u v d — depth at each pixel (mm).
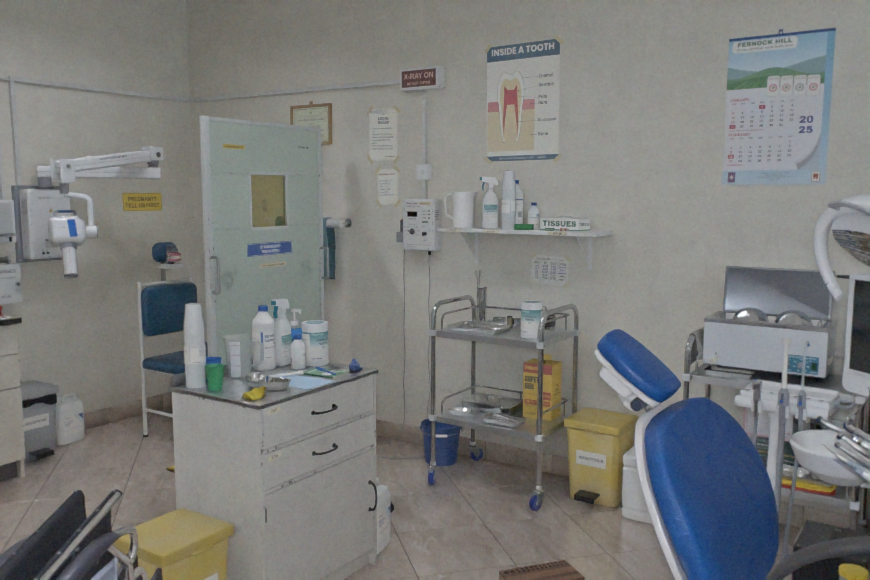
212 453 2769
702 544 1634
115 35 5044
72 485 4094
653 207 3813
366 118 4710
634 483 3622
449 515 3702
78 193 4422
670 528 1648
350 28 4708
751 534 1895
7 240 4506
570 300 4101
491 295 4359
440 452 4335
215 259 4067
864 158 3309
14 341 4100
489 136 4264
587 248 4020
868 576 2139
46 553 1803
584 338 4079
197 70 5469
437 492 3983
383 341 4811
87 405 5055
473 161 4336
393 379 4798
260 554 2683
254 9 5118
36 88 4649
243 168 4181
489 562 3238
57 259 4791
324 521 2930
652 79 3755
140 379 5367
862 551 1985
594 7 3875
